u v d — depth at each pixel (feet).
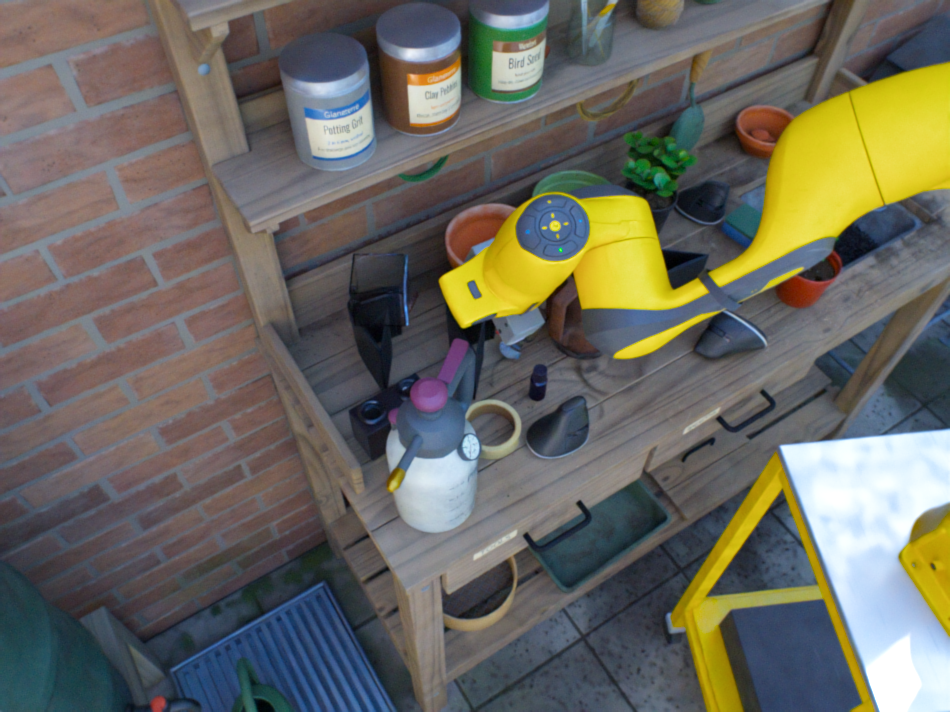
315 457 5.289
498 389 4.182
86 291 3.602
